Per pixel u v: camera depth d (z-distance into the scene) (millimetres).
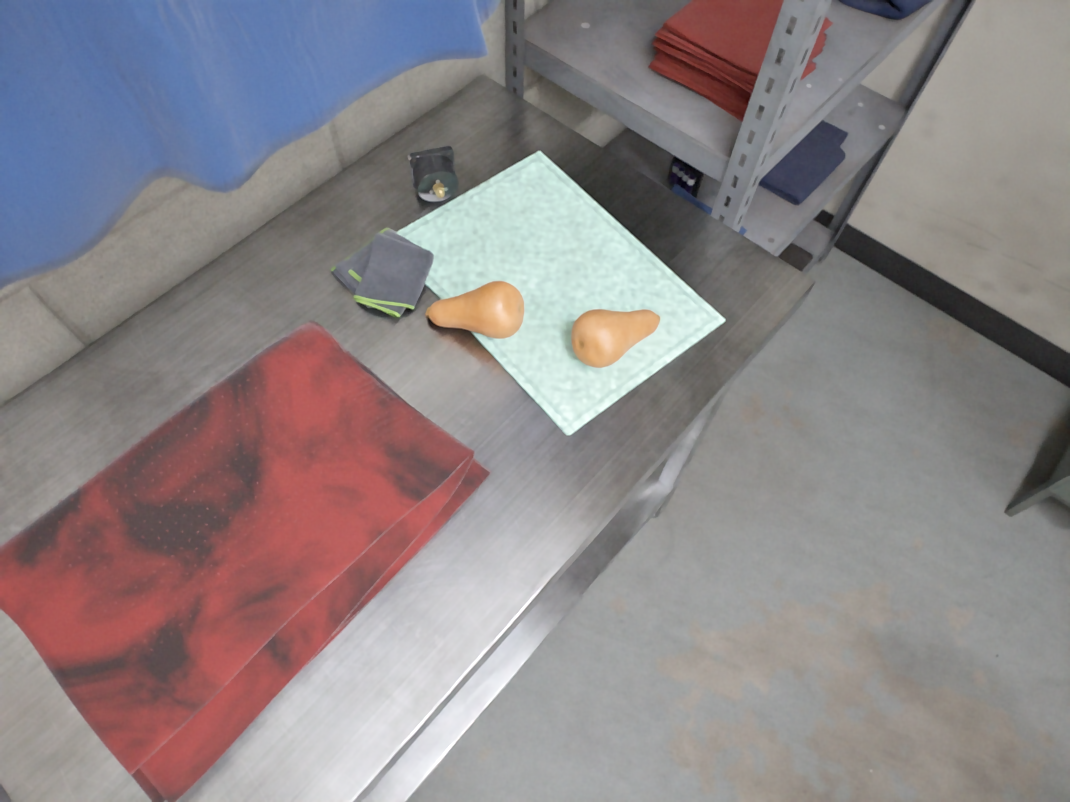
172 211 843
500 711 1505
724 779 1451
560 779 1446
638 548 1681
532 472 795
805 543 1694
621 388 844
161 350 863
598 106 1070
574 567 1453
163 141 435
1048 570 1673
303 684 685
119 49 377
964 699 1533
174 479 753
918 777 1460
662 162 1560
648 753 1472
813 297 2046
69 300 810
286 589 706
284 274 922
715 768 1461
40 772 645
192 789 641
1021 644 1591
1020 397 1898
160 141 435
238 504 749
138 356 858
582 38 1089
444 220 966
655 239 962
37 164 373
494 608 722
